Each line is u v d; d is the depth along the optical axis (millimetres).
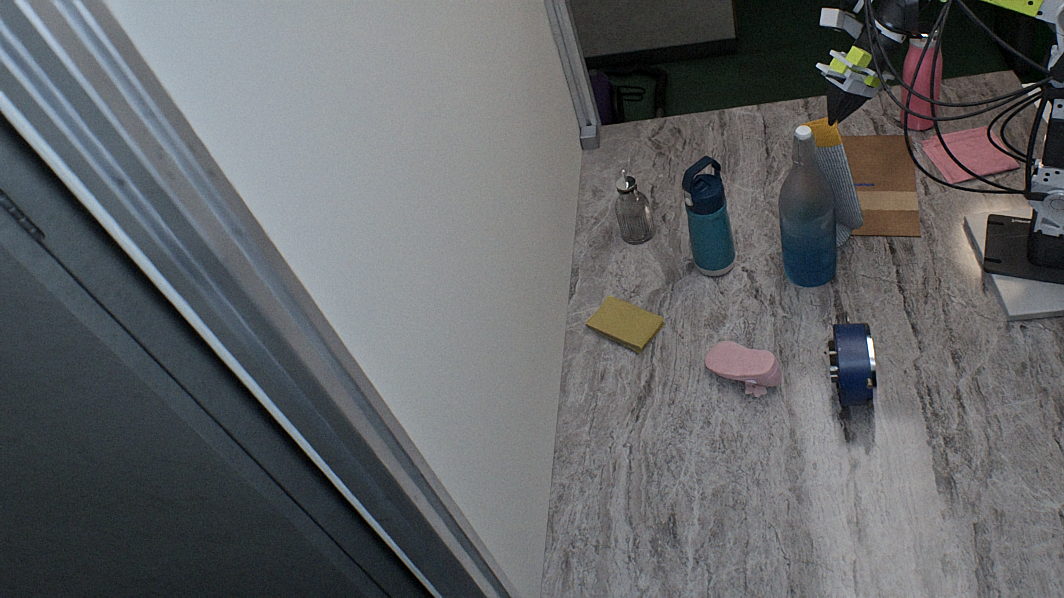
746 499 1042
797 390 1154
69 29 330
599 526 1047
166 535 773
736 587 961
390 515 601
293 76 573
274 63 550
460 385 816
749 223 1431
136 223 389
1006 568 928
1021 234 1274
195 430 642
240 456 691
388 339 668
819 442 1087
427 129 818
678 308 1308
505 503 906
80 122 359
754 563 979
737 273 1345
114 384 597
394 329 682
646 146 1654
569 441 1151
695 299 1316
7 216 499
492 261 974
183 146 390
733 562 984
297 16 589
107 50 352
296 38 584
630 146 1663
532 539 988
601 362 1250
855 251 1339
